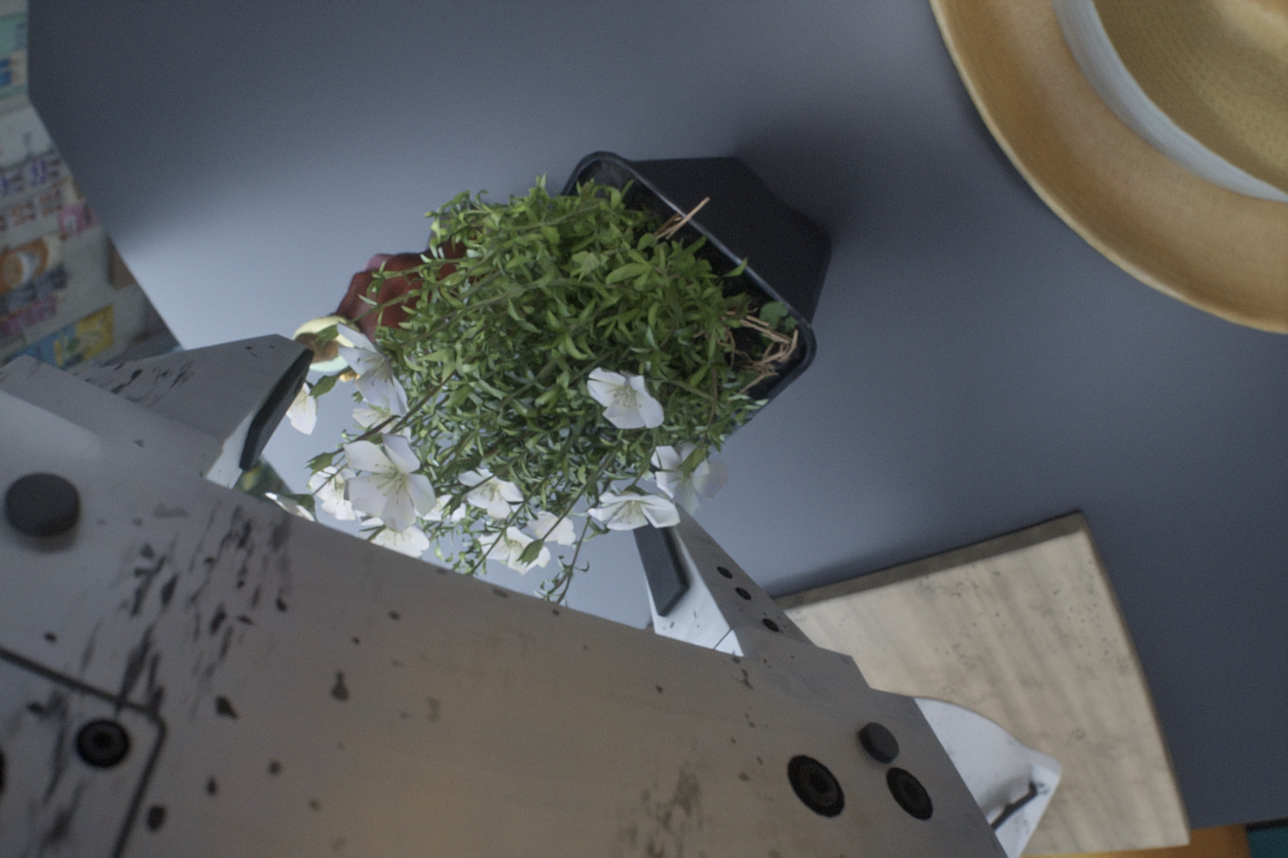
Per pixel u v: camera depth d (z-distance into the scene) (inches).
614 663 2.49
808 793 2.37
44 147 45.31
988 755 12.27
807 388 11.38
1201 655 9.83
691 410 6.45
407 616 2.08
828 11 7.61
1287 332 6.16
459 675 1.99
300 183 14.81
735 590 4.63
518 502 5.20
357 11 11.02
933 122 7.84
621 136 10.27
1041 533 10.13
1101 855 29.40
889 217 8.96
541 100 10.53
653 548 5.13
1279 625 8.59
